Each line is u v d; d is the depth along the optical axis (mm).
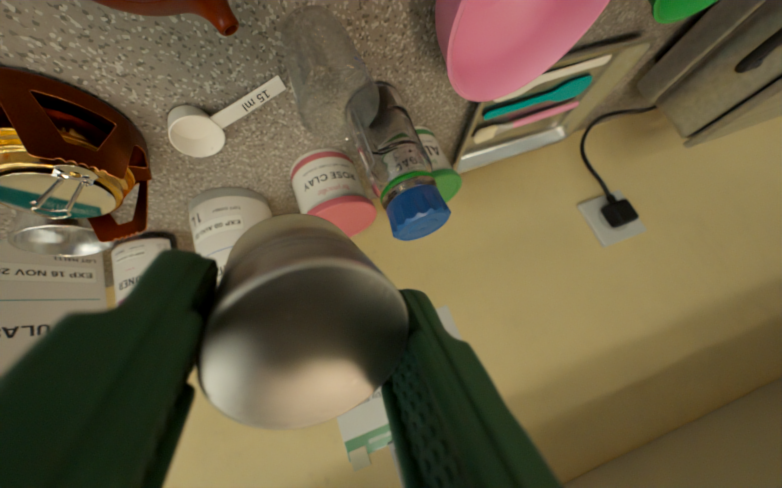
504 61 229
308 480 344
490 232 442
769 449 283
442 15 169
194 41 169
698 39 306
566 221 448
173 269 54
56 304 264
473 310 406
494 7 214
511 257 430
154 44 163
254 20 170
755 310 409
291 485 343
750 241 441
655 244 438
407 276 420
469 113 327
